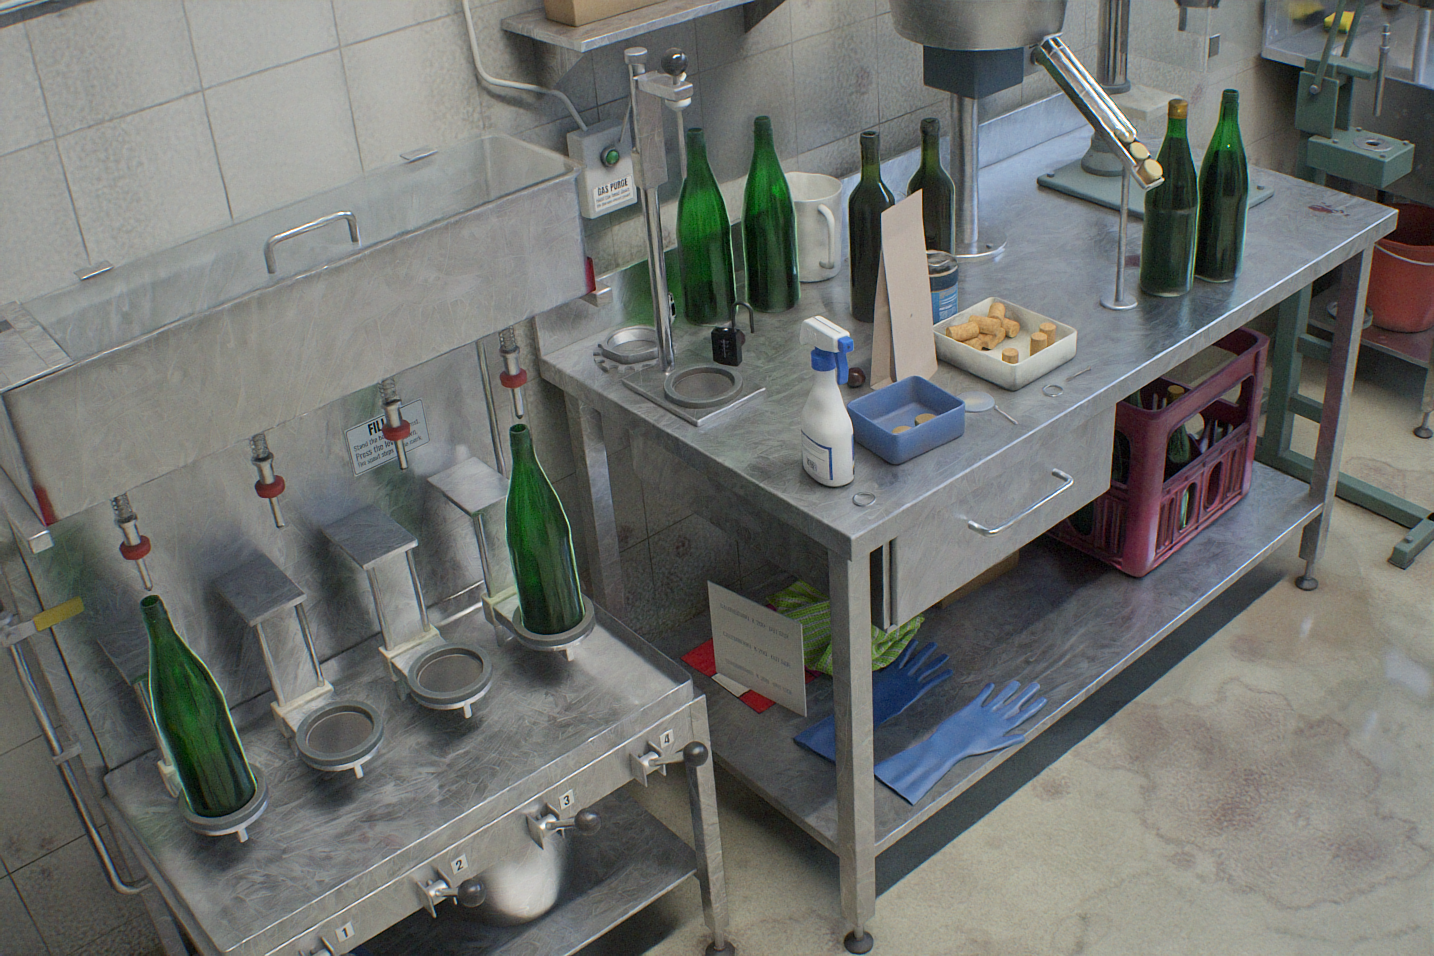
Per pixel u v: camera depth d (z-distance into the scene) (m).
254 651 2.038
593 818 1.791
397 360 1.664
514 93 2.150
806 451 1.968
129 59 1.761
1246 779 2.593
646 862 2.281
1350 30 2.880
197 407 1.520
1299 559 3.120
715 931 2.310
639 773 2.010
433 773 1.964
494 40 2.095
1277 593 3.030
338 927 1.776
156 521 1.865
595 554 2.497
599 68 2.232
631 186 2.259
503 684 2.111
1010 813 2.580
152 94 1.798
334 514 2.045
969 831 2.552
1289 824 2.492
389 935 2.183
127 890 1.955
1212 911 2.350
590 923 2.184
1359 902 2.329
